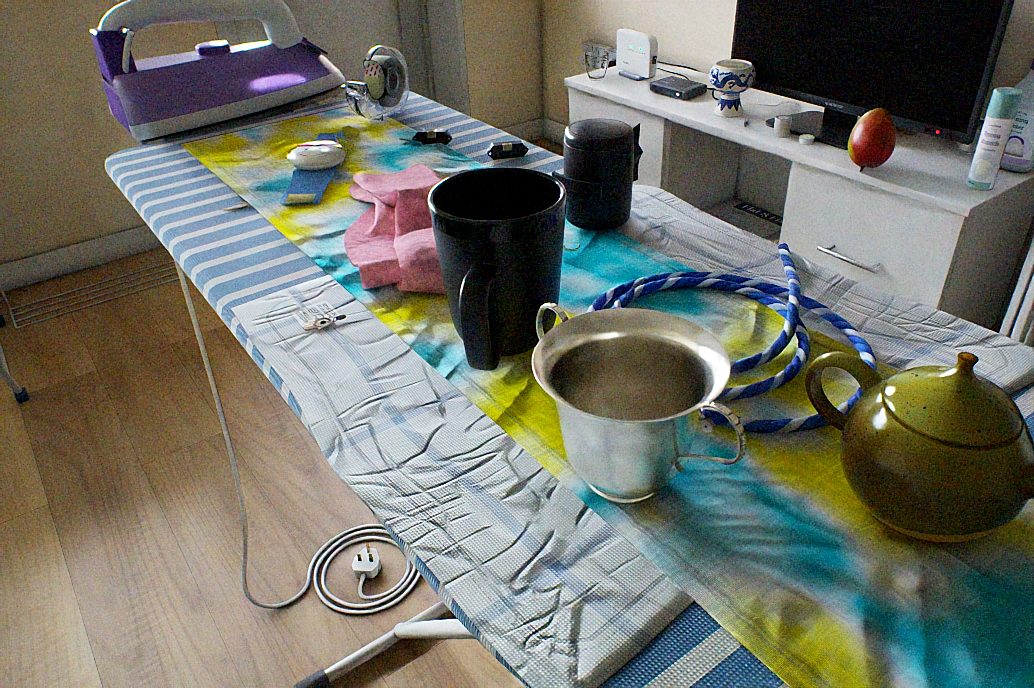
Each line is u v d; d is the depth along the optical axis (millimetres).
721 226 637
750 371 469
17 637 1387
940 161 1885
